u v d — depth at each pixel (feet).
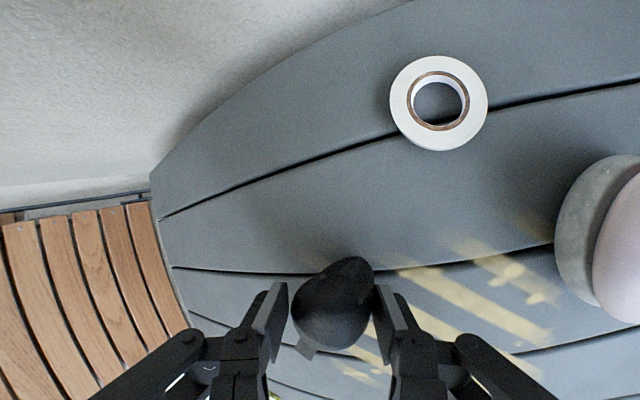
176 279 0.849
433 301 0.348
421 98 0.313
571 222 0.182
